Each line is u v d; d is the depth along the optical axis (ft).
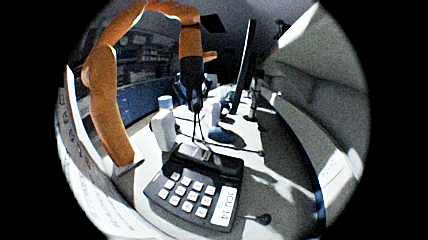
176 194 0.455
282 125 1.635
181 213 0.342
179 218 0.320
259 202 0.473
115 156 0.481
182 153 0.698
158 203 0.362
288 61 0.635
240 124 1.561
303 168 0.671
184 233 0.254
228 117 1.771
